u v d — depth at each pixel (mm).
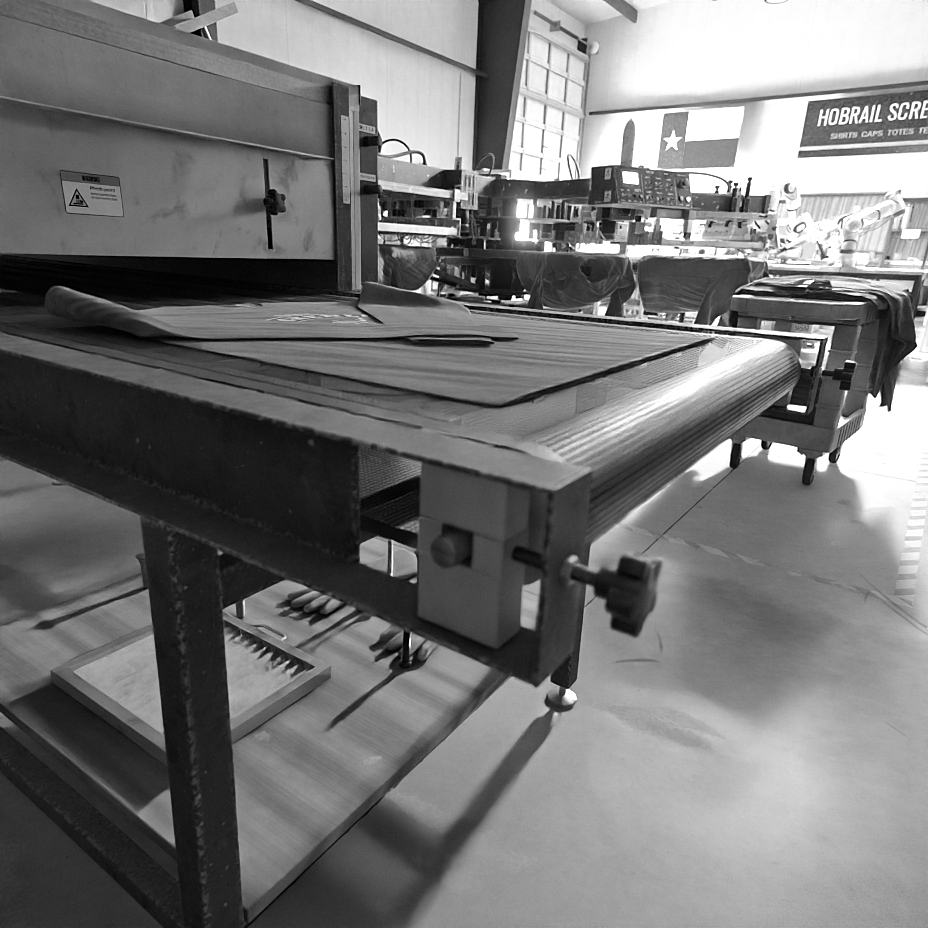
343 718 1026
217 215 1251
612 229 5082
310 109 1382
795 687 1549
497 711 1421
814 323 2813
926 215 11552
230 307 1136
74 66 1024
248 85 1259
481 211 5655
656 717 1426
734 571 2097
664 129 13371
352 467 473
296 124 1362
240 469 548
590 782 1246
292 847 810
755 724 1421
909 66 11276
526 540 394
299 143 1377
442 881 1045
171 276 1868
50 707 1030
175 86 1151
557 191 4320
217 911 695
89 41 1034
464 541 384
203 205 1225
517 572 393
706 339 951
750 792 1243
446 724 1022
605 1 12346
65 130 1024
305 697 1069
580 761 1295
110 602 1320
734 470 3079
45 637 1203
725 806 1209
